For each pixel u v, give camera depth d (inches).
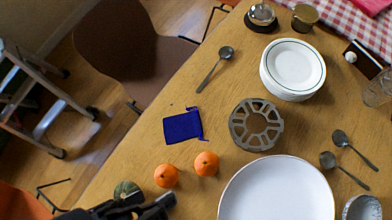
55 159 51.97
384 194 13.79
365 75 18.01
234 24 23.07
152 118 20.32
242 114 19.02
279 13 22.80
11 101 36.09
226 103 19.66
